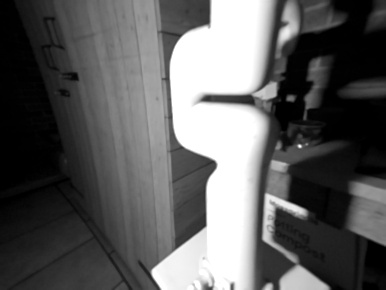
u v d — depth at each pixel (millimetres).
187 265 389
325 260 690
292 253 760
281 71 973
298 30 489
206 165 833
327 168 503
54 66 1316
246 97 961
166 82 593
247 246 300
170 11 562
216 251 322
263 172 269
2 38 2136
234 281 318
